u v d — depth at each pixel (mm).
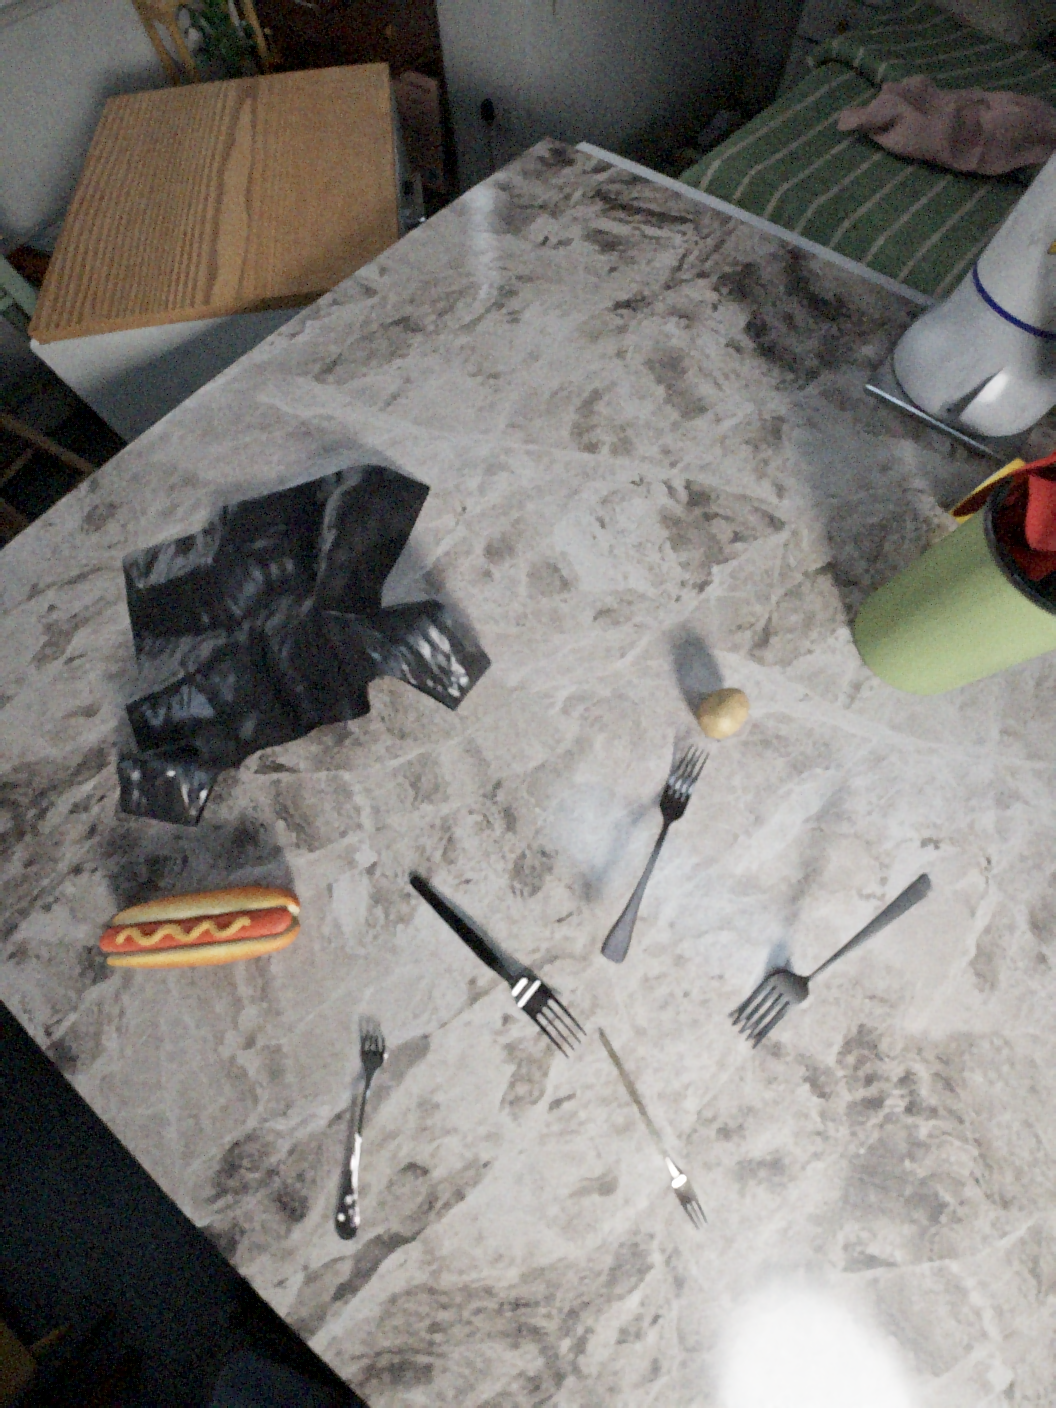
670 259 675
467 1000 400
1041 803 450
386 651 415
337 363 610
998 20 1313
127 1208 1015
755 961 410
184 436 574
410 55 1450
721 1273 346
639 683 484
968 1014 397
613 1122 375
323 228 802
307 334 626
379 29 1346
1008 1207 356
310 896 423
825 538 536
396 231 798
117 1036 389
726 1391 324
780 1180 363
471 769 457
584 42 1519
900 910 375
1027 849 438
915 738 469
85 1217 1008
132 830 438
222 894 390
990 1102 378
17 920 414
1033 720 475
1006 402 532
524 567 522
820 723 473
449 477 557
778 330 634
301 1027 393
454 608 507
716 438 577
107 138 900
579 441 574
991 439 571
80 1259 984
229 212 818
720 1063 387
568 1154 368
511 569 521
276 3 1256
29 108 1192
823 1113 377
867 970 408
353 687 431
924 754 464
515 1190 361
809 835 441
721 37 1972
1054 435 587
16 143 1214
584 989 403
